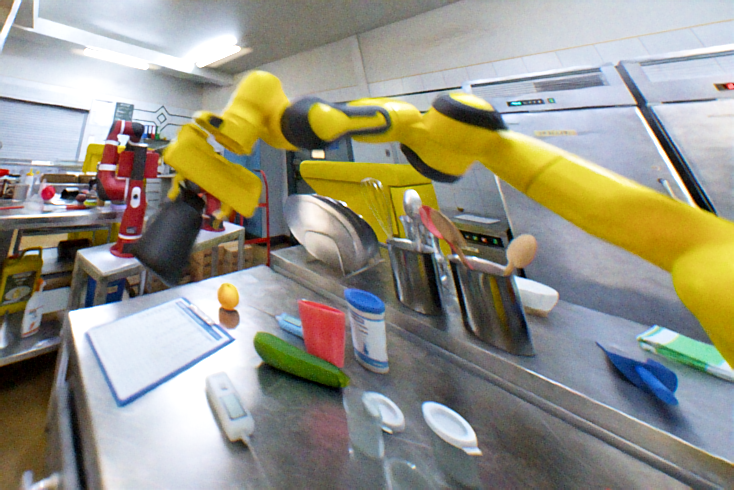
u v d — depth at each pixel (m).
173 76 6.407
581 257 1.288
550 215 1.411
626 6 1.780
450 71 2.596
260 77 0.507
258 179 0.448
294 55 4.499
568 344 0.534
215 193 0.428
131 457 0.336
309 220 0.945
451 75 2.580
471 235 1.656
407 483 0.321
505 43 2.297
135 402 0.416
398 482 0.322
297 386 0.466
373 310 0.538
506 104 1.683
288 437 0.375
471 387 0.473
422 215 0.758
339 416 0.411
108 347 0.526
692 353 0.492
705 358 0.480
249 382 0.470
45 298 1.561
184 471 0.325
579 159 0.389
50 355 1.386
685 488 0.314
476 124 0.450
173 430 0.376
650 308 1.096
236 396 0.422
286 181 3.946
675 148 1.157
